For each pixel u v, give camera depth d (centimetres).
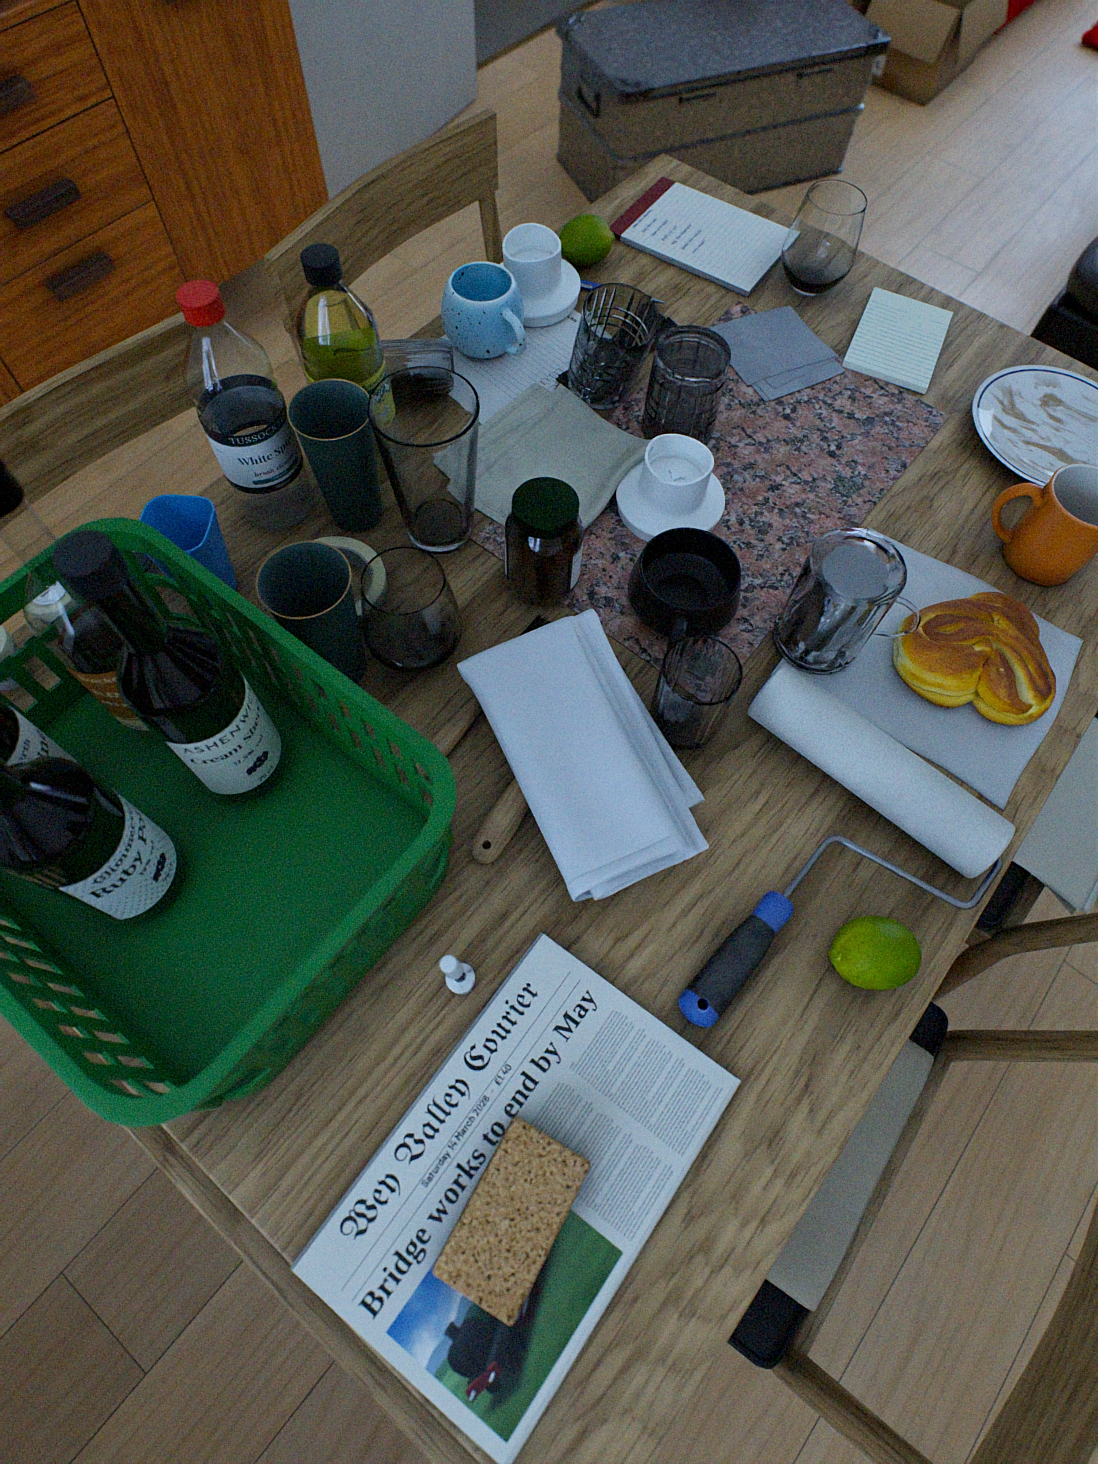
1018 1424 55.5
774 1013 64.3
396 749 73.2
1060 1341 58.1
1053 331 175.7
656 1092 60.7
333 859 68.0
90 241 153.4
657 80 197.2
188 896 66.2
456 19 227.2
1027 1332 117.3
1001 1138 128.7
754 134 218.2
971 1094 131.5
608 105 203.9
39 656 67.6
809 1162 59.7
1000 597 77.5
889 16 246.0
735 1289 56.1
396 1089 61.0
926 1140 128.3
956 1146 128.0
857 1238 86.0
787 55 204.8
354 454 73.4
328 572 68.3
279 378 196.8
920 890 69.0
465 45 235.9
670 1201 58.4
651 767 67.9
